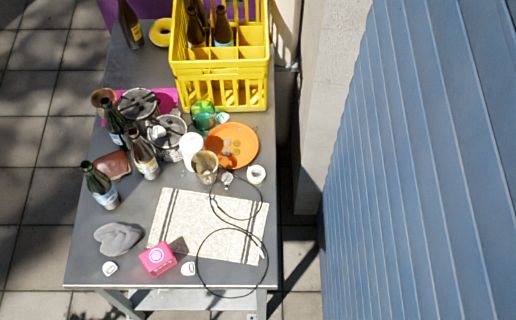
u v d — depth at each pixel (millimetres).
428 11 714
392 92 892
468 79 566
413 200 773
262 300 1594
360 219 1201
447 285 630
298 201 2063
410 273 793
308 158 1719
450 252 628
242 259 1342
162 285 1316
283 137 2289
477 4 537
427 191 703
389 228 923
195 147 1371
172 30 1408
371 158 1081
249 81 1585
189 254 1351
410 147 800
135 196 1443
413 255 773
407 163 805
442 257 647
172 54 1374
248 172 1453
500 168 495
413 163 786
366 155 1118
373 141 1044
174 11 1443
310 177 1855
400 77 847
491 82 506
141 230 1382
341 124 1469
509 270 470
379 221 1010
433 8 679
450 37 616
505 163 481
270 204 1423
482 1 526
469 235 564
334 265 1642
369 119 1085
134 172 1482
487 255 519
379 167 997
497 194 496
